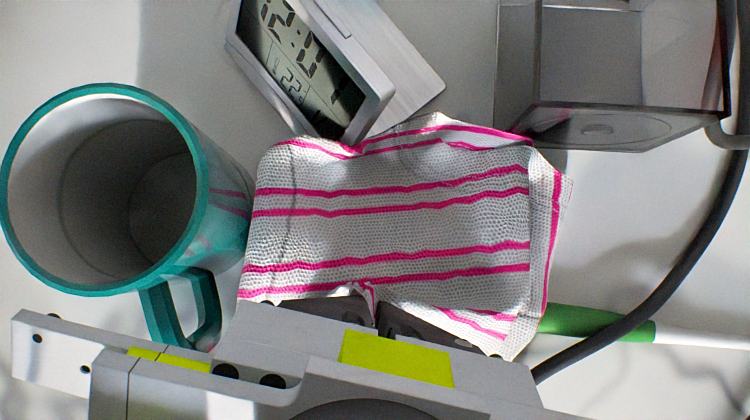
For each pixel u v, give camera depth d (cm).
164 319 19.7
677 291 28.2
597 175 28.9
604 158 29.0
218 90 29.5
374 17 29.6
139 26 29.9
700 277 28.3
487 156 26.2
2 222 18.6
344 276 25.1
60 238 21.4
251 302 17.0
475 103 29.4
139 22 30.0
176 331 19.9
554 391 27.7
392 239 25.7
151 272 18.4
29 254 18.6
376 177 26.7
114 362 13.3
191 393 13.2
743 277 28.3
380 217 26.2
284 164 25.6
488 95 29.4
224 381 13.6
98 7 30.1
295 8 22.4
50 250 20.1
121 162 25.7
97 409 13.5
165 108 19.0
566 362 26.4
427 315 23.9
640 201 28.7
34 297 28.3
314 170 26.0
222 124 29.3
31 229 19.7
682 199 28.8
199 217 18.6
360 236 25.6
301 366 14.7
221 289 28.3
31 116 19.0
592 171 28.9
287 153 25.5
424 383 13.6
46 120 19.4
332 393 13.1
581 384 27.7
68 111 19.8
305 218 25.2
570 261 28.4
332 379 13.0
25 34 29.9
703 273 28.3
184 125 19.0
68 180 22.6
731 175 28.3
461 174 26.7
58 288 18.4
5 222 18.6
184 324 28.1
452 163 26.8
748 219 28.6
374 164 26.4
